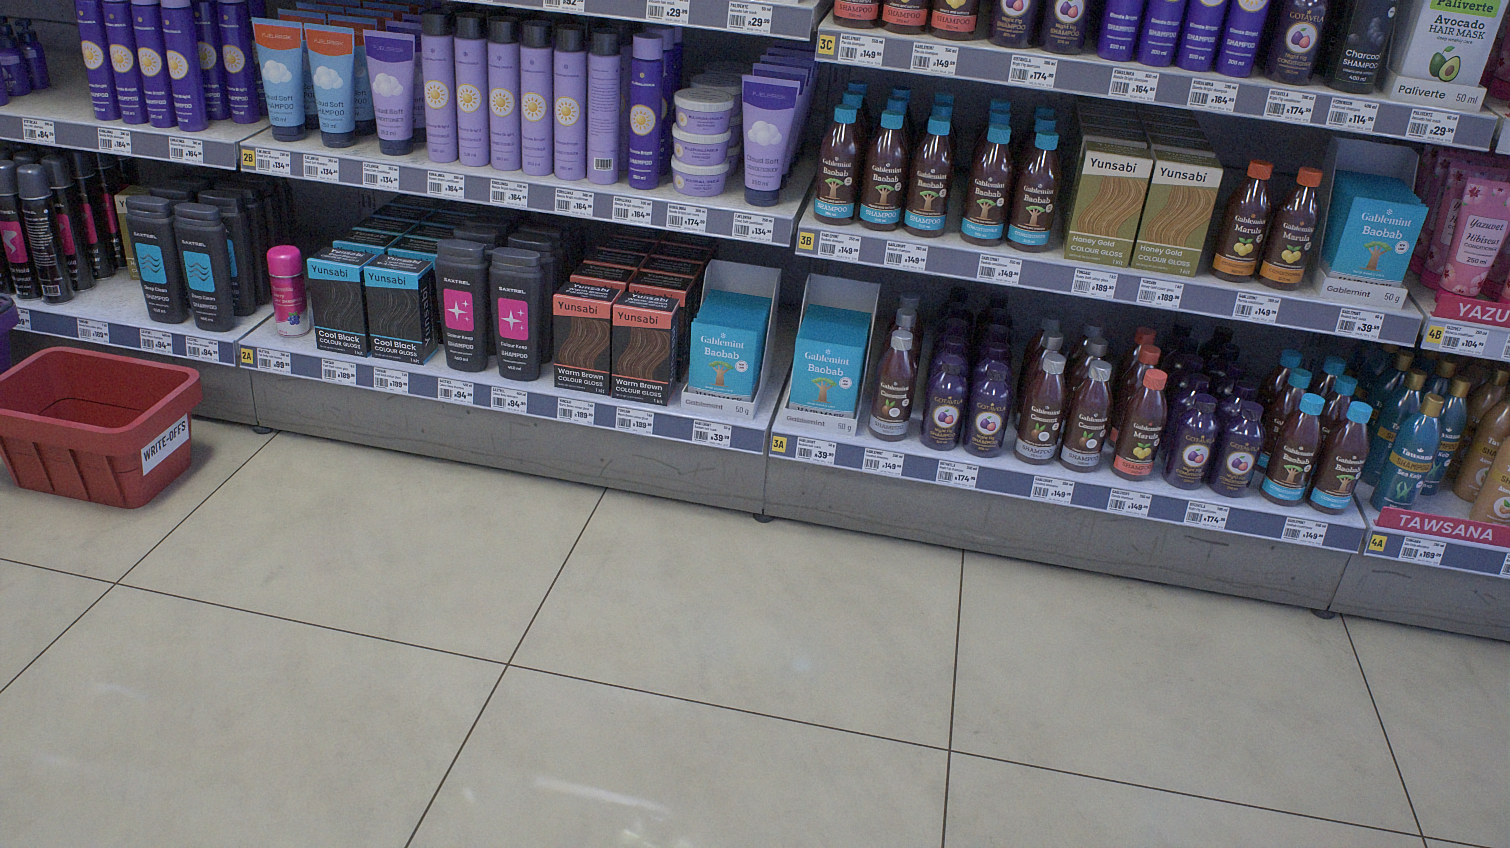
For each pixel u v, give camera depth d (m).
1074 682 1.641
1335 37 1.559
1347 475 1.681
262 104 1.952
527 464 1.960
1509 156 1.723
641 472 1.923
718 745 1.488
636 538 1.858
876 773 1.467
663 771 1.443
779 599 1.753
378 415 1.970
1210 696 1.635
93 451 1.731
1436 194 1.707
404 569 1.744
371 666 1.561
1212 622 1.781
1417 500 1.772
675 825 1.372
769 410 1.860
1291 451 1.686
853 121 1.676
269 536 1.787
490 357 1.943
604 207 1.764
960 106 1.984
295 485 1.909
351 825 1.333
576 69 1.704
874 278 2.165
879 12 1.658
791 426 1.820
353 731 1.458
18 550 1.707
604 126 1.736
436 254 1.895
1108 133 1.701
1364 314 1.624
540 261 1.793
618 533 1.865
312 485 1.913
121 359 1.903
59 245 1.954
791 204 1.770
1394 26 1.525
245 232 1.934
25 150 1.954
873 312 1.884
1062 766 1.500
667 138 1.811
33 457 1.792
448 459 2.012
